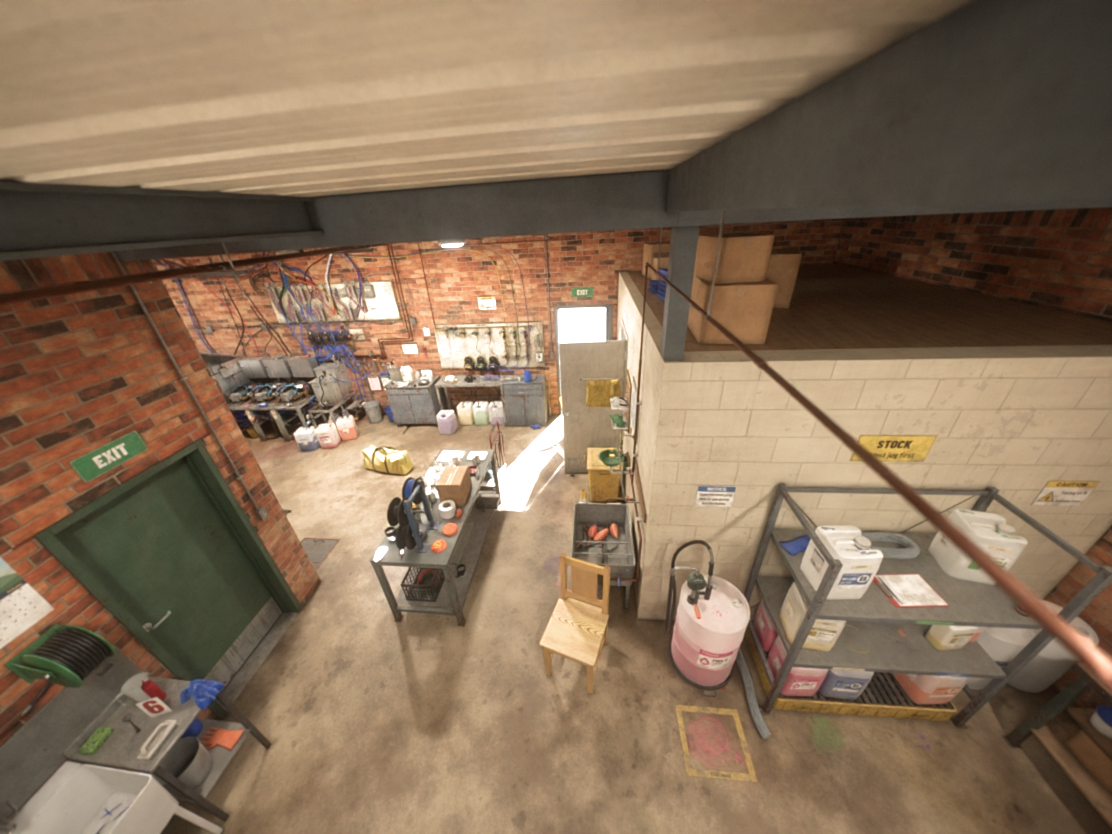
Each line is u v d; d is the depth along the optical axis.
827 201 0.583
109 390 2.225
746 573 3.025
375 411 7.113
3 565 1.801
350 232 2.044
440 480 3.642
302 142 0.769
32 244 1.008
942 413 2.204
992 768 2.387
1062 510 2.444
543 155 1.137
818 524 2.706
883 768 2.429
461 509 3.664
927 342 2.295
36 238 1.015
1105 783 2.091
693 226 1.900
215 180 1.178
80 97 0.452
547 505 4.892
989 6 0.338
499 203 1.903
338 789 2.497
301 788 2.509
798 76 0.553
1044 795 2.256
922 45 0.410
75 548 2.177
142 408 2.395
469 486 3.879
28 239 1.000
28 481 1.890
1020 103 0.315
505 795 2.430
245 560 3.287
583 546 3.799
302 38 0.357
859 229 4.862
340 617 3.631
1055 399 2.094
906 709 2.595
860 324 2.698
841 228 5.197
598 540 3.805
